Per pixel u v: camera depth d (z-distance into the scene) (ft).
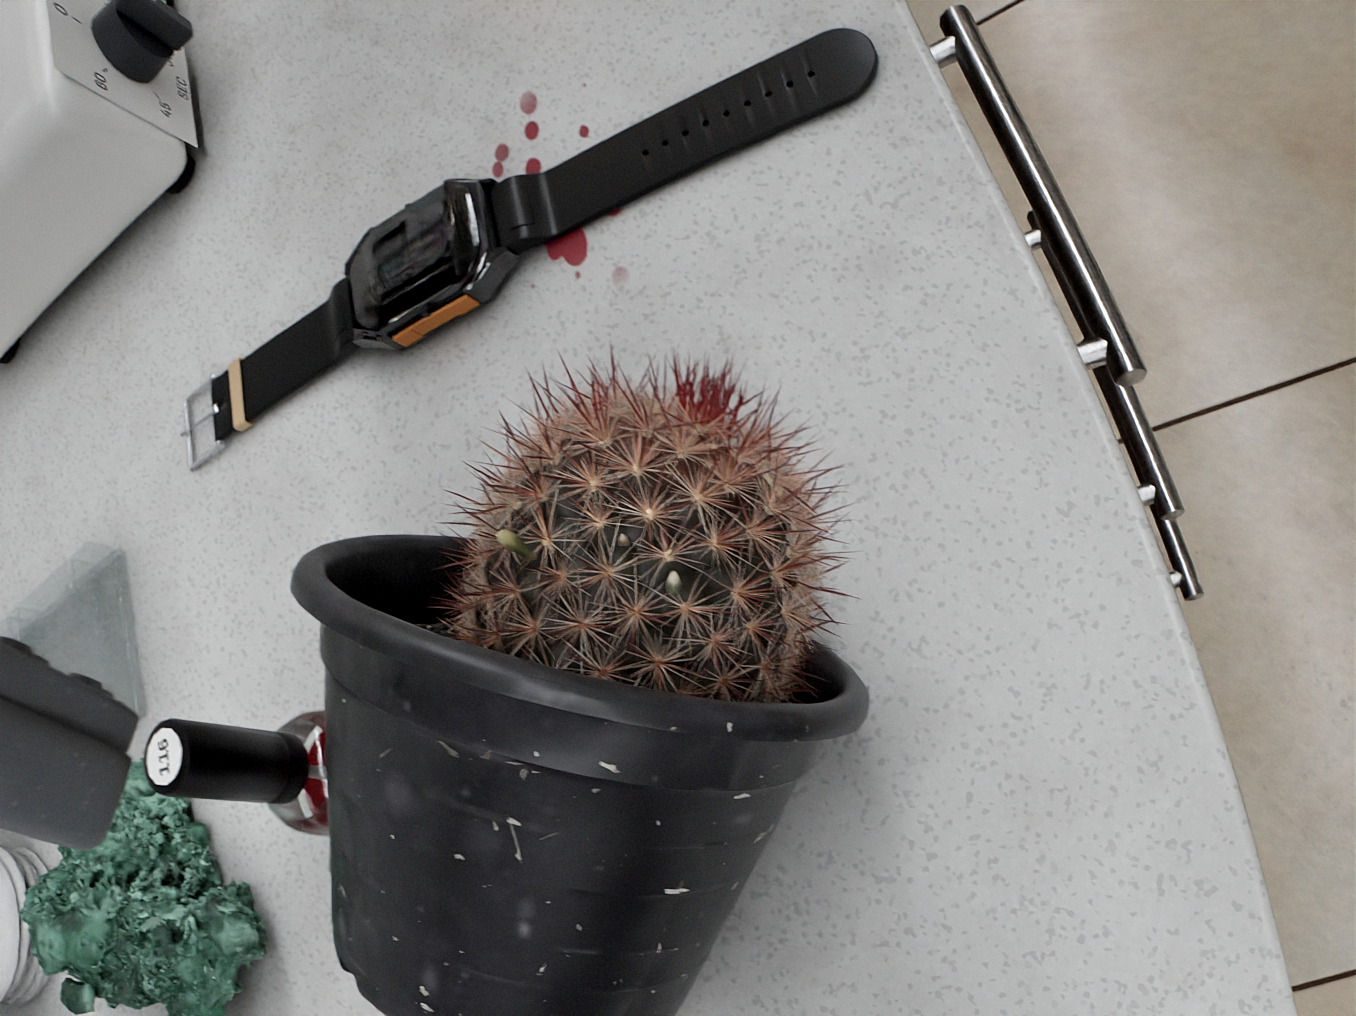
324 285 1.052
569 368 0.914
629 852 0.648
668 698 0.575
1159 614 0.699
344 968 0.791
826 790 0.833
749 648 0.662
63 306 1.299
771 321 0.818
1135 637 0.709
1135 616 0.708
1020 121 0.970
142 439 1.210
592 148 0.870
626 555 0.616
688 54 0.825
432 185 0.974
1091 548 0.717
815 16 0.763
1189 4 2.910
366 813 0.678
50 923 1.131
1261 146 2.861
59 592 1.304
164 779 0.834
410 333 0.963
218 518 1.145
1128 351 0.952
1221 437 3.080
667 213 0.853
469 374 0.967
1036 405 0.724
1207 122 2.932
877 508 0.793
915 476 0.776
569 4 0.879
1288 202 2.847
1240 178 2.909
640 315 0.875
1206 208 2.979
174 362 1.177
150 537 1.206
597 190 0.872
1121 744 0.722
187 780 0.828
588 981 0.706
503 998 0.707
